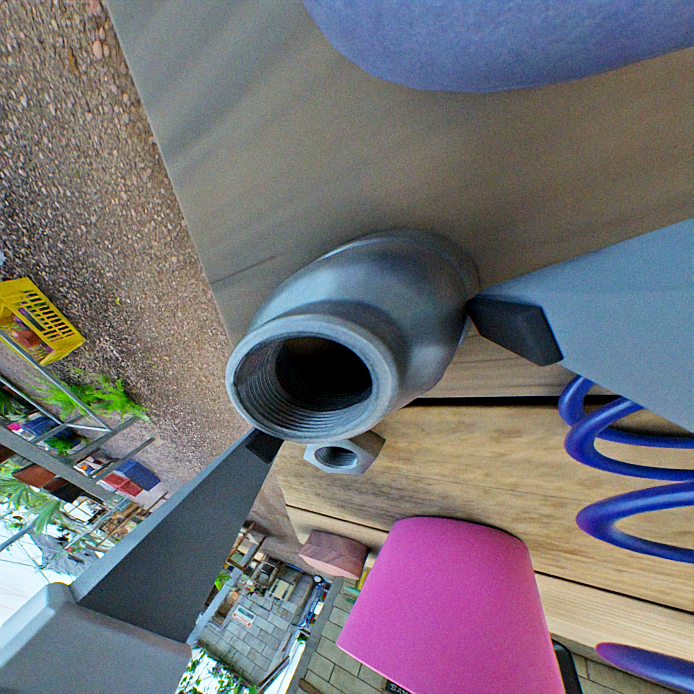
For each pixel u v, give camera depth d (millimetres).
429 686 81
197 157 56
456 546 116
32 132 574
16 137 599
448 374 71
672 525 80
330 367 86
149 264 728
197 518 50
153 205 592
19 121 567
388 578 120
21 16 433
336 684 2167
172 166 59
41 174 647
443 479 109
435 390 76
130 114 476
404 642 94
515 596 97
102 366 1396
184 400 1309
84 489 1075
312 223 57
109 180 588
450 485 110
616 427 64
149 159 520
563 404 62
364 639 103
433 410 83
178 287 747
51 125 546
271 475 1632
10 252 944
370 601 118
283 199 55
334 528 225
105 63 436
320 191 52
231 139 51
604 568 111
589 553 107
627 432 62
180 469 2532
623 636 155
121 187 587
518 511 105
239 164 54
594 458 55
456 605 97
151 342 1026
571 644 1783
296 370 94
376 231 53
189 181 60
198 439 1667
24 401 2951
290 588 4503
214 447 1653
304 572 4894
